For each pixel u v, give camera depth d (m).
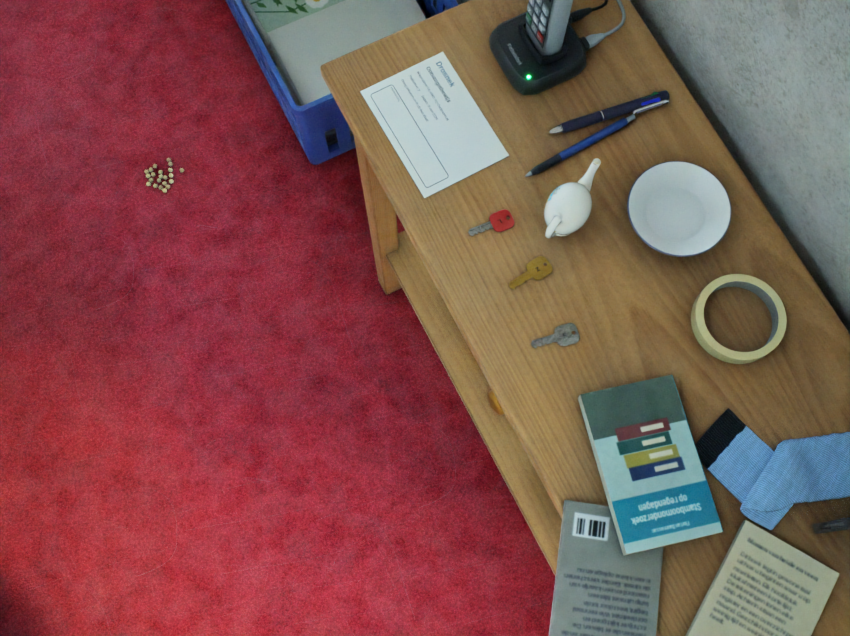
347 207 1.847
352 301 1.794
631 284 1.006
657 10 1.109
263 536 1.672
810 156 0.958
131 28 1.958
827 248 1.006
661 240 1.006
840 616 0.912
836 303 1.039
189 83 1.923
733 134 1.078
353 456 1.712
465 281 1.006
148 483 1.698
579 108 1.064
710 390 0.974
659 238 1.008
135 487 1.696
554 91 1.070
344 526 1.677
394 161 1.045
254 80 1.925
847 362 0.982
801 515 0.939
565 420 0.965
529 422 0.964
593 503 0.942
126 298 1.795
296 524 1.678
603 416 0.946
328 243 1.826
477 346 0.987
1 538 1.670
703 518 0.913
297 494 1.693
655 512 0.915
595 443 0.937
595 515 0.930
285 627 1.629
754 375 0.978
